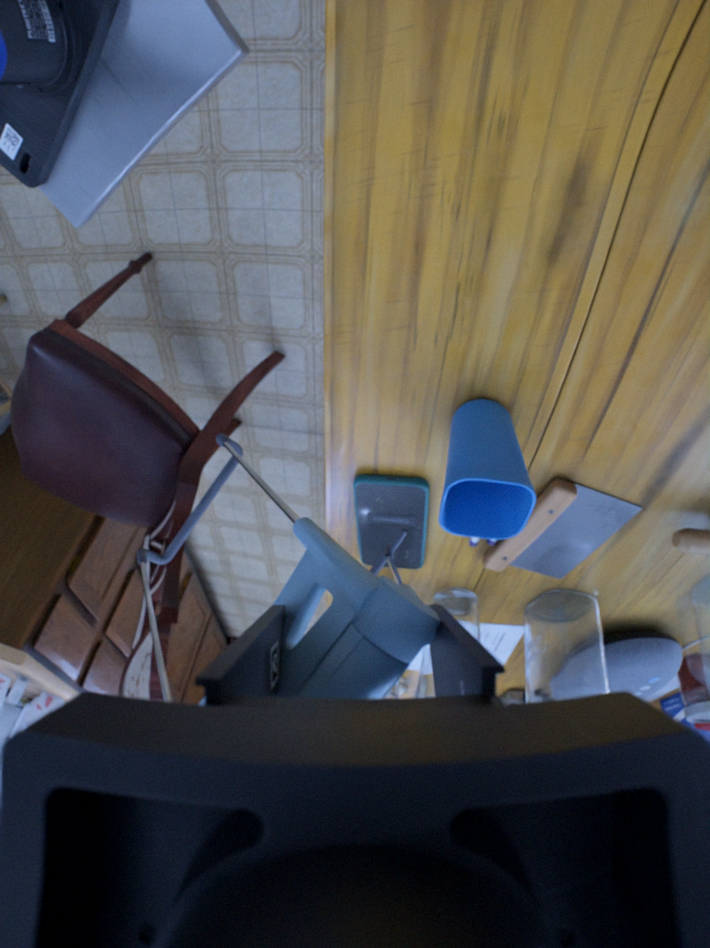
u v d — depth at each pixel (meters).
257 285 1.167
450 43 0.206
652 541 0.469
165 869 0.062
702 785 0.050
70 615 1.169
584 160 0.236
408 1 0.195
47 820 0.051
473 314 0.326
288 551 2.040
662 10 0.183
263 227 1.051
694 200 0.236
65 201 0.281
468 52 0.207
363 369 0.376
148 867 0.062
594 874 0.061
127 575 1.520
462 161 0.252
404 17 0.200
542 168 0.245
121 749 0.052
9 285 1.247
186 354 1.360
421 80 0.222
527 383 0.359
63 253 1.152
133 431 0.886
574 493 0.414
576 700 0.068
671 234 0.254
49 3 0.188
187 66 0.216
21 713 1.215
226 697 0.081
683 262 0.264
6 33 0.173
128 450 0.905
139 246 1.120
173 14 0.199
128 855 0.062
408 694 0.925
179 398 1.493
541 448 0.404
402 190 0.272
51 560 1.179
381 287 0.323
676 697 0.783
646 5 0.183
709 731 0.732
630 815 0.058
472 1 0.191
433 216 0.281
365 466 0.456
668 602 0.552
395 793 0.051
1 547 1.192
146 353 1.378
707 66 0.194
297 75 0.793
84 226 1.088
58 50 0.200
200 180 0.979
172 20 0.201
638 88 0.204
